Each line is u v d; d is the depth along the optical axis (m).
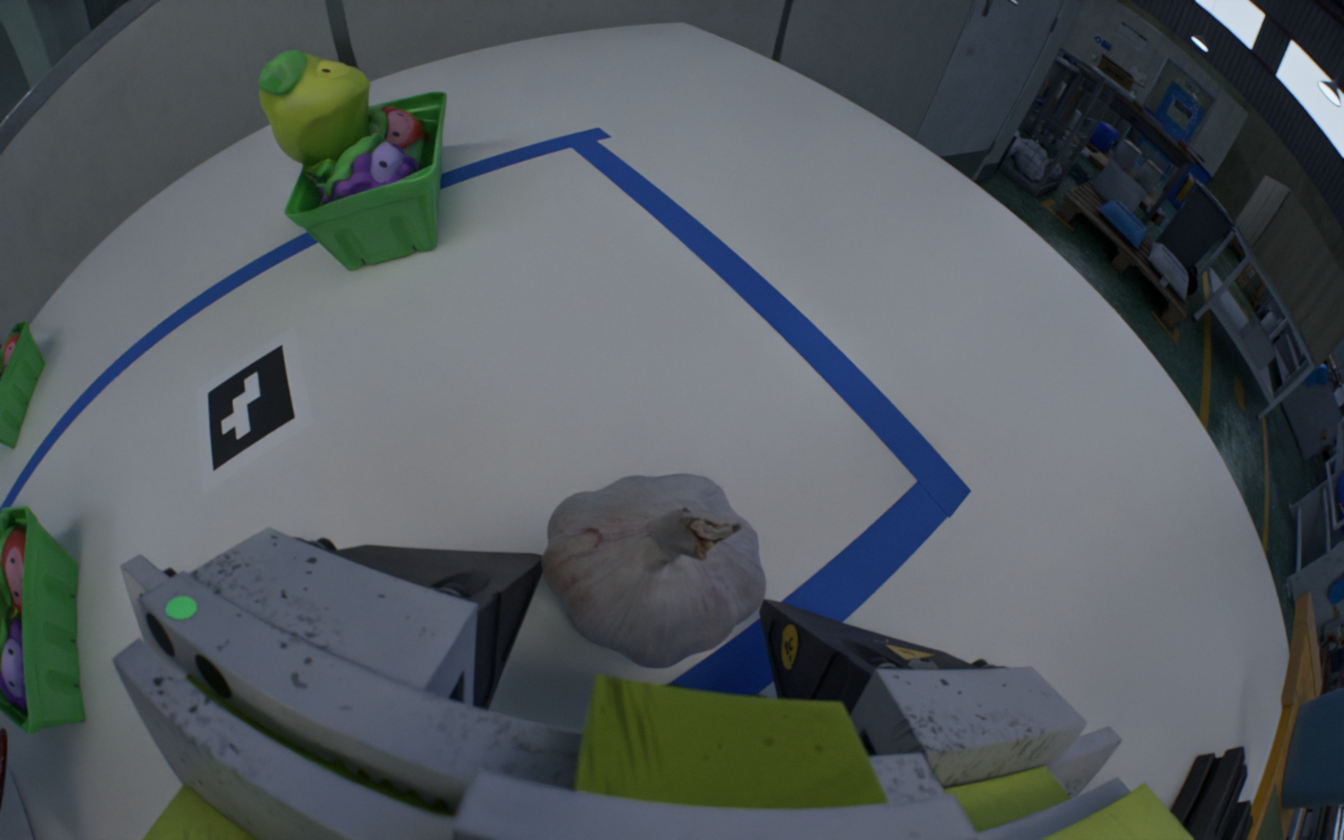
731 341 0.194
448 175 0.245
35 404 0.116
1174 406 0.219
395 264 0.202
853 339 0.203
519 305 0.194
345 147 0.163
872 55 0.985
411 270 0.200
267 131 0.293
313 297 0.187
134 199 0.321
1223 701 0.103
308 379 0.163
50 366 0.136
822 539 0.153
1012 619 0.140
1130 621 0.138
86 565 0.093
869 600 0.142
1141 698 0.117
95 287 0.180
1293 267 0.931
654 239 0.225
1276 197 0.934
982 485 0.170
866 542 0.153
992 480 0.171
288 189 0.237
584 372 0.179
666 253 0.220
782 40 0.825
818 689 0.084
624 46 0.405
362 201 0.160
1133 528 0.164
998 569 0.151
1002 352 0.214
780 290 0.214
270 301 0.184
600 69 0.357
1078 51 4.078
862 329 0.207
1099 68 2.104
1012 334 0.223
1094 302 0.262
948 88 1.273
